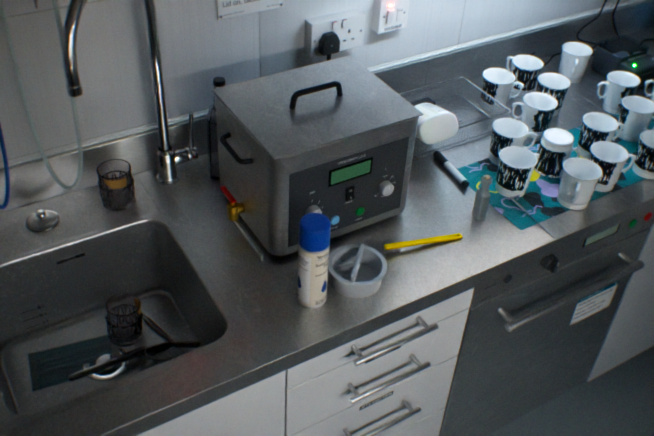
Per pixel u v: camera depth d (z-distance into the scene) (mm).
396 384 1666
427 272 1487
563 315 1918
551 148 1715
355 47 1798
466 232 1588
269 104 1464
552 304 1724
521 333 1848
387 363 1588
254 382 1303
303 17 1707
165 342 1575
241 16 1621
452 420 1929
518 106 2002
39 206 1591
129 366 1522
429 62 1984
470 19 1993
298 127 1405
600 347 2182
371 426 1713
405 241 1531
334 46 1734
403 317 1438
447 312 1598
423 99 1955
